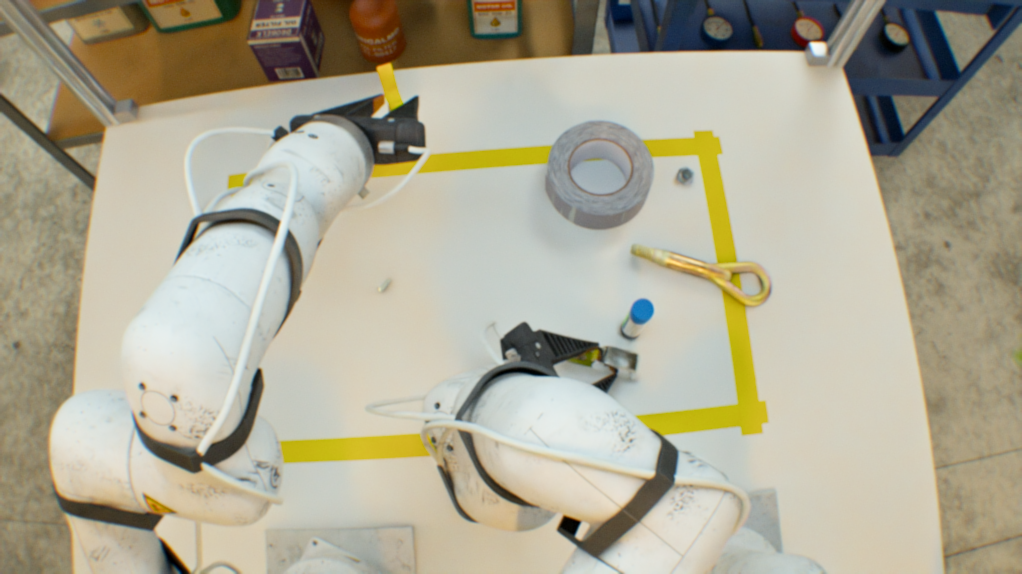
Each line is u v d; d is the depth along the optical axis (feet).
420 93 3.116
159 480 1.251
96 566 1.420
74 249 5.871
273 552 2.499
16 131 6.315
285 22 3.927
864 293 2.795
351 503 2.584
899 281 2.808
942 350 5.433
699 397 2.683
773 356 2.725
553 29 4.412
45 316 5.676
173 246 2.918
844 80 3.119
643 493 1.203
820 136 3.024
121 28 4.407
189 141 3.078
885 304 2.778
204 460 1.171
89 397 1.343
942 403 5.294
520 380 1.465
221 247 1.319
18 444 5.312
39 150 6.224
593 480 1.203
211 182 3.008
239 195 1.478
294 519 2.566
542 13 4.454
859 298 2.789
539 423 1.226
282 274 1.400
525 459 1.224
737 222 2.901
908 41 4.584
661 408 2.674
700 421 2.654
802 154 2.996
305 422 2.681
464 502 1.782
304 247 1.496
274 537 2.517
